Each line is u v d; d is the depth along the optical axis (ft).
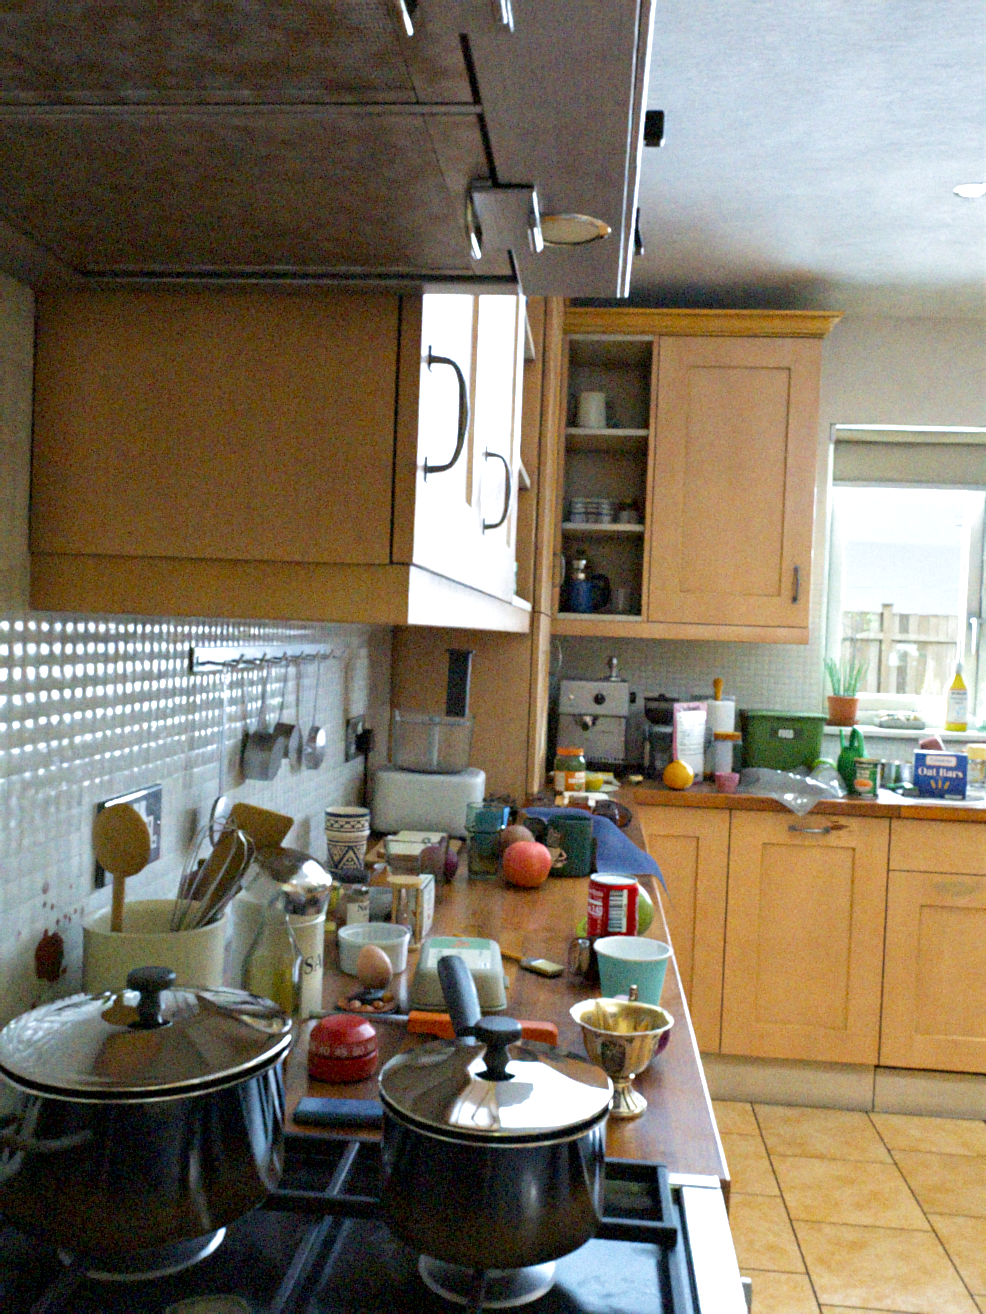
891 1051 10.363
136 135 2.090
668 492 11.298
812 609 12.259
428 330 3.081
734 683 12.351
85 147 2.153
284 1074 2.596
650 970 4.072
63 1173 2.285
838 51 6.773
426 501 3.173
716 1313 2.329
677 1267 2.390
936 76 7.021
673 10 6.403
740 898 10.460
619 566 12.400
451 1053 2.555
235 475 3.035
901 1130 10.141
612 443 11.903
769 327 11.129
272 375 3.020
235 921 4.013
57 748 3.304
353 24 1.675
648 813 10.522
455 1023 2.929
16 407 2.993
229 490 3.038
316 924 4.036
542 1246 2.295
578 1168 2.343
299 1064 3.602
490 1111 2.327
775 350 11.174
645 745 11.840
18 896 3.114
